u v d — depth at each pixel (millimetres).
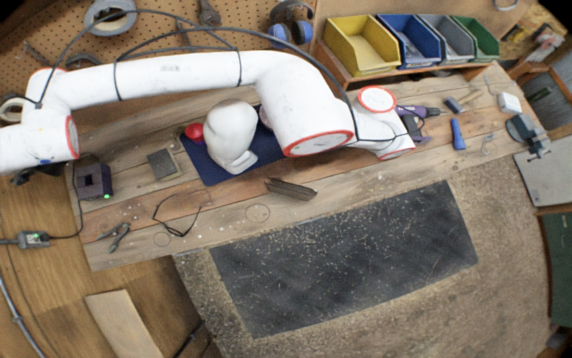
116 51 539
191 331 1379
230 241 1729
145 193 878
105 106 797
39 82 263
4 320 356
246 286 1670
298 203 872
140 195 878
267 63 381
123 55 292
